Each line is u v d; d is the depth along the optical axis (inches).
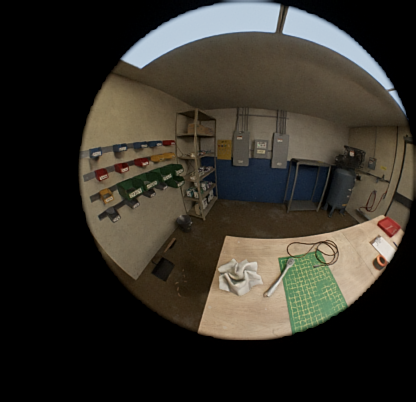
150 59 11.89
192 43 13.90
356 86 20.38
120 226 19.60
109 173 17.80
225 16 6.18
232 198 110.50
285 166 93.39
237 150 92.35
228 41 15.84
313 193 100.84
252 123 89.21
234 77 37.63
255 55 22.56
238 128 89.46
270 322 4.79
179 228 61.73
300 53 17.68
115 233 15.94
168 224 53.43
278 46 16.95
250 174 101.99
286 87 42.94
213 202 97.49
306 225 71.62
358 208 63.53
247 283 12.39
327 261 14.26
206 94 54.32
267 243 22.55
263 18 6.85
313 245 19.73
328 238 20.91
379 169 43.98
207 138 95.29
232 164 100.55
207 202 93.01
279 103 67.50
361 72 12.09
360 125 58.92
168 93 42.09
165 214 52.05
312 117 82.52
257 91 52.12
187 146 76.90
